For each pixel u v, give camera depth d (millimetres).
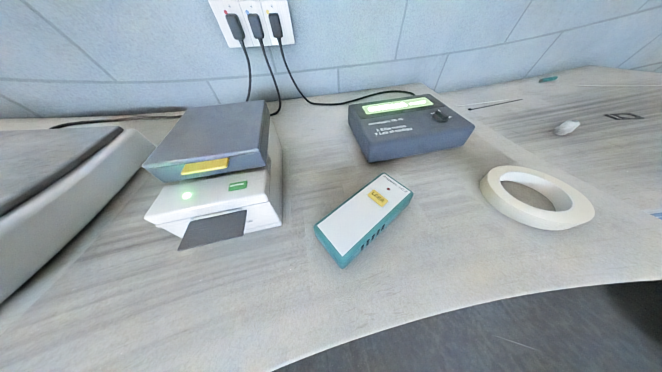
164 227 226
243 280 238
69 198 285
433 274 236
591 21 688
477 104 658
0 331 231
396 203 269
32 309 240
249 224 264
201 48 480
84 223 294
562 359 852
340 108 553
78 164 309
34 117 537
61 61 468
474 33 608
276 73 554
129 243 281
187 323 214
